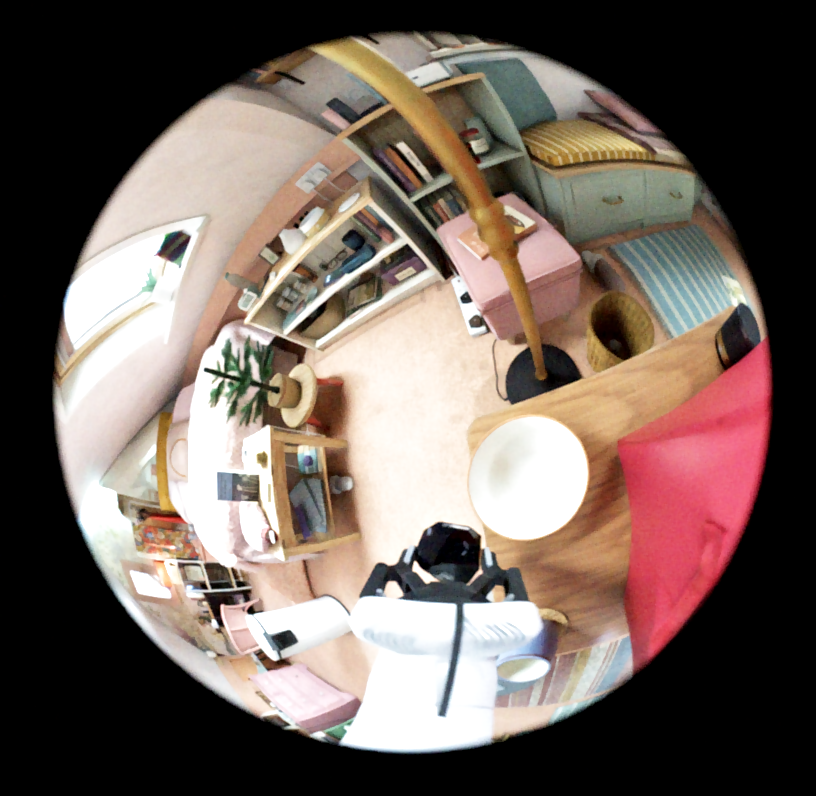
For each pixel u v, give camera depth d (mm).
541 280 484
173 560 1022
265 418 1237
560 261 446
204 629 809
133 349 581
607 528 192
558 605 186
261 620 580
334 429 1262
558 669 286
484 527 288
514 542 258
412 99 64
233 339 1104
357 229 978
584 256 691
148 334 683
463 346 951
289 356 1528
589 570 184
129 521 802
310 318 1417
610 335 621
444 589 151
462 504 810
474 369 905
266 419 1241
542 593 208
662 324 479
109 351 403
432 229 807
